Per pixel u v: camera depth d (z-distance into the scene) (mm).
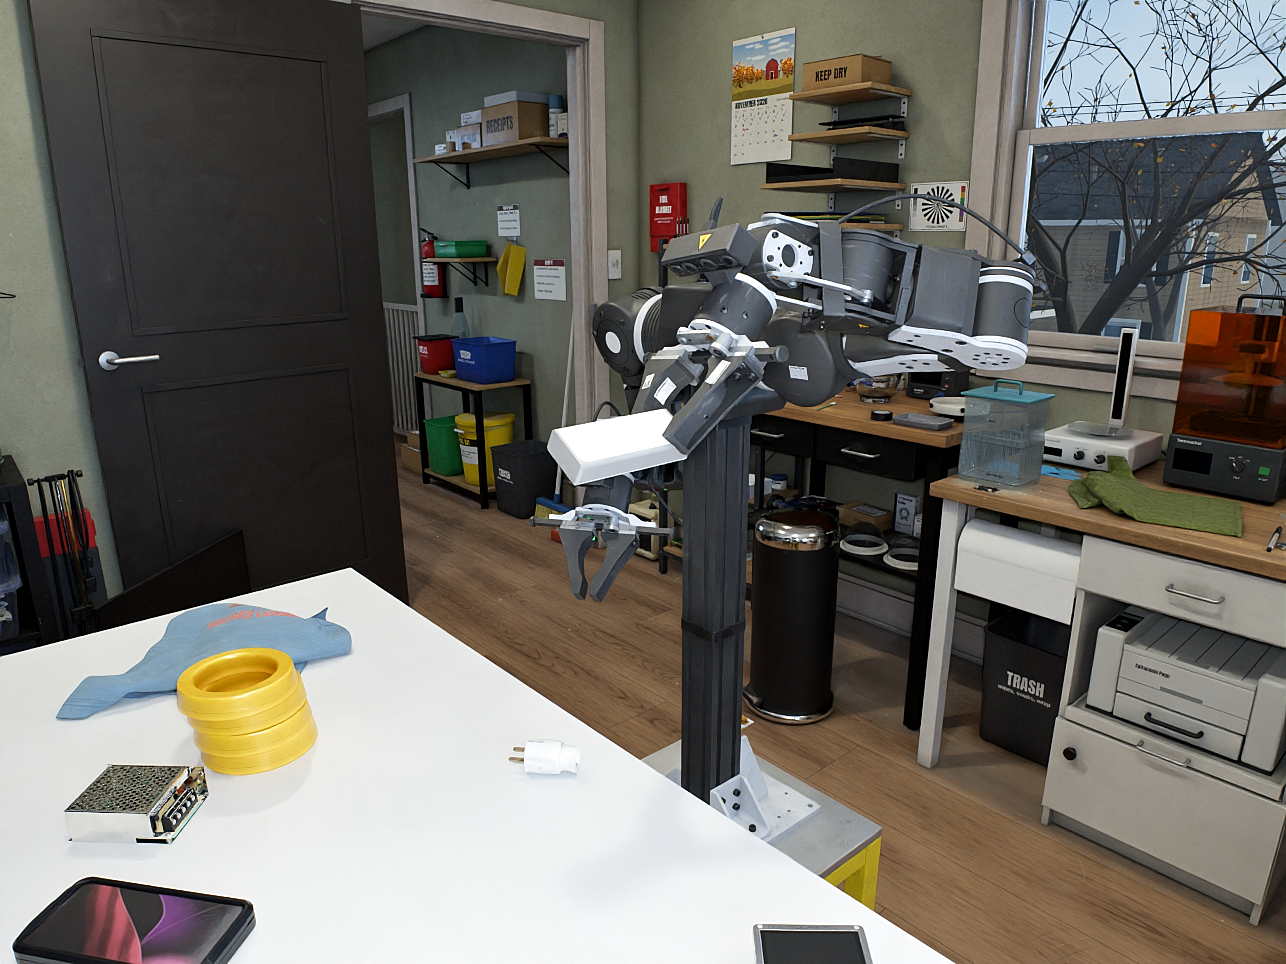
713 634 1118
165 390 2392
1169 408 2140
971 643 2691
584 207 3346
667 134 3302
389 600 1363
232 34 2326
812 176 2436
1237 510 1723
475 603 3167
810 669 2319
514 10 2940
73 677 1114
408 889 746
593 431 652
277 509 2693
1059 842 1865
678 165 3289
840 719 2377
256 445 2608
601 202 3354
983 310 743
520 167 4080
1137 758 1716
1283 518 1686
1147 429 2190
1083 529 1707
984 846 1860
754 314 700
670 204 3298
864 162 2465
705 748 1177
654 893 742
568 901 733
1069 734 1821
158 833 803
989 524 1957
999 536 1914
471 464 4346
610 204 3404
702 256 685
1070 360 2262
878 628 2935
